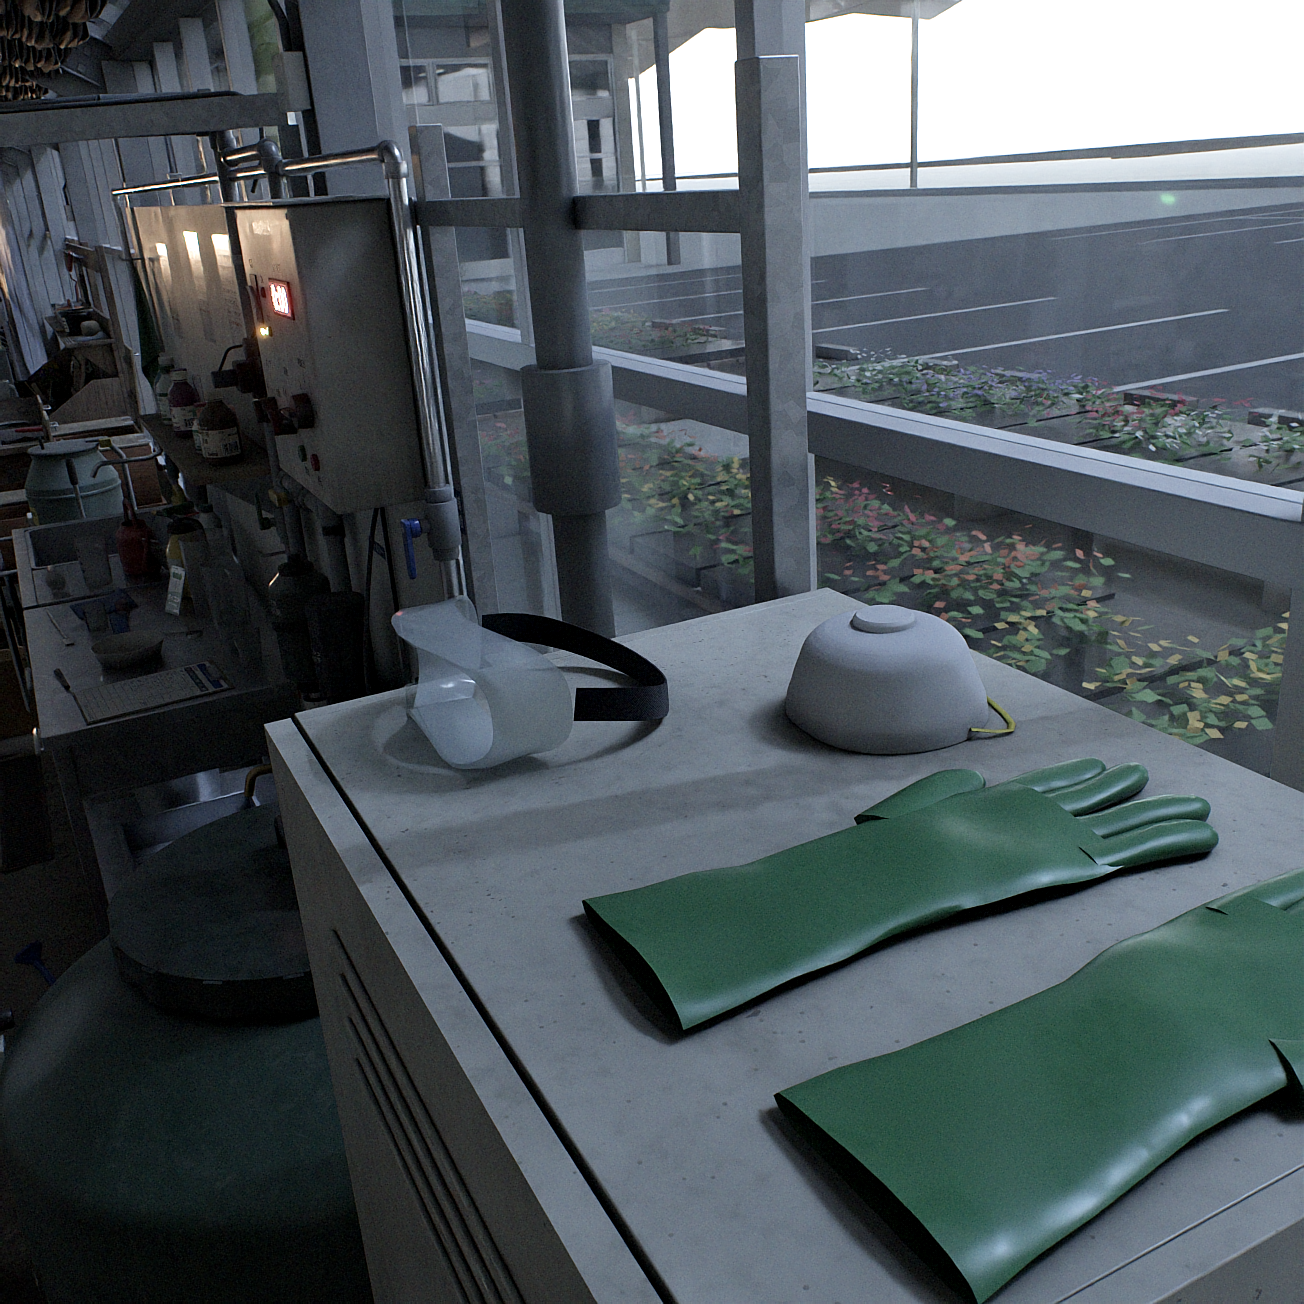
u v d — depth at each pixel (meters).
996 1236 0.378
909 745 0.706
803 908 0.543
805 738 0.736
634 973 0.531
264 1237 1.082
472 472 1.682
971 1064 0.446
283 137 2.139
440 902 0.594
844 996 0.508
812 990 0.513
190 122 2.163
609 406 1.239
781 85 0.876
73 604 3.552
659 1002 0.512
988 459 0.950
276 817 1.359
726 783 0.689
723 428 1.300
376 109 2.130
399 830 0.663
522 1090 0.471
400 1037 0.601
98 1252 1.121
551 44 1.121
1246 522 0.760
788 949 0.521
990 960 0.524
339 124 2.079
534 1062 0.483
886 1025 0.490
